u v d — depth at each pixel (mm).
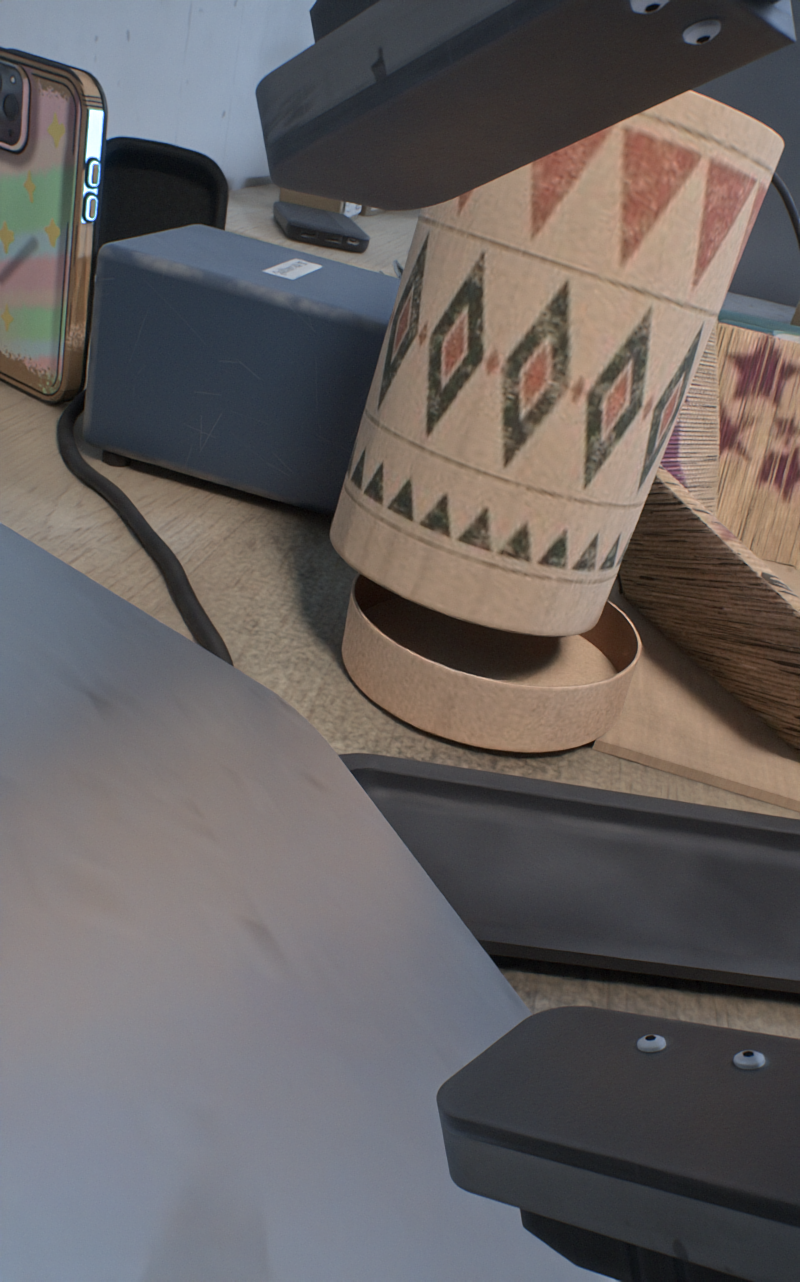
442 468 323
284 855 192
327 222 846
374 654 350
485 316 307
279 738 258
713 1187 75
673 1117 84
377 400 342
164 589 395
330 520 488
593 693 343
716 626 399
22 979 105
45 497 441
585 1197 82
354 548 349
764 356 548
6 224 515
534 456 316
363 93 79
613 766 357
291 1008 144
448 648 387
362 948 184
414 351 325
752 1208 73
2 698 155
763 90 1056
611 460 323
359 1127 132
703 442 533
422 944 212
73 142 477
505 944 255
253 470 468
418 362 323
